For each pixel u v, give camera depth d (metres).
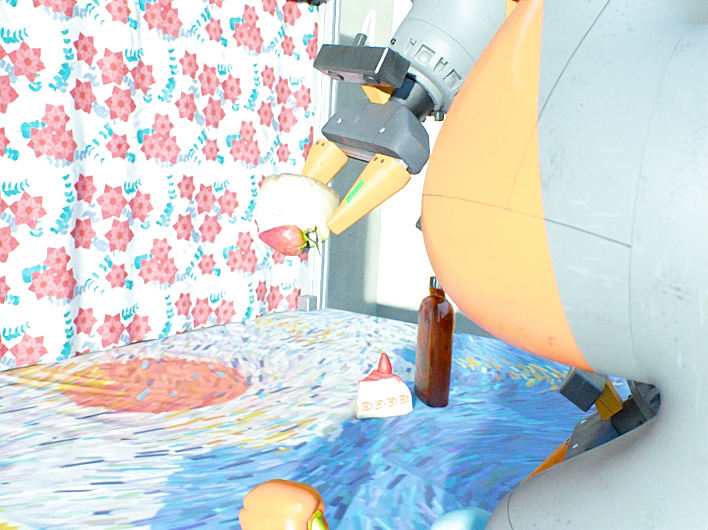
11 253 1.422
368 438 1.189
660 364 0.350
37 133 1.428
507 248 0.366
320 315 2.031
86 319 1.570
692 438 0.344
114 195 1.580
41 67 1.418
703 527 0.335
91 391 1.342
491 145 0.377
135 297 1.665
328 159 0.828
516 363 1.662
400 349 1.728
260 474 1.041
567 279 0.349
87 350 1.581
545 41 0.380
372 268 2.727
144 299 1.685
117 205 1.588
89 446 1.107
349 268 2.602
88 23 1.490
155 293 1.700
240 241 1.891
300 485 0.838
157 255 1.691
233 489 0.993
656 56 0.345
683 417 0.349
